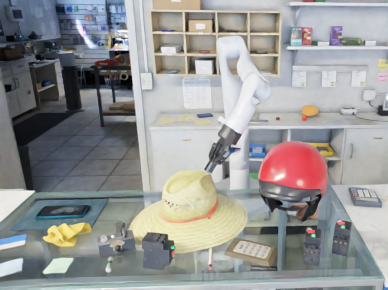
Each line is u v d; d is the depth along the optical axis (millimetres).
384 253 1099
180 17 2583
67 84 6103
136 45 2622
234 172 1704
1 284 976
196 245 1109
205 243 1118
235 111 1230
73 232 1134
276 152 1208
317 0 2417
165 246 1006
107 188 3564
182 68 2695
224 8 2591
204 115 2707
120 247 1071
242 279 996
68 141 4839
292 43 2525
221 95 2787
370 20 2679
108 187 3584
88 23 8090
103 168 4018
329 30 2683
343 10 2645
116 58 5553
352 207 1357
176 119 2635
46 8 7504
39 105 6322
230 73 1506
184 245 1107
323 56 2741
